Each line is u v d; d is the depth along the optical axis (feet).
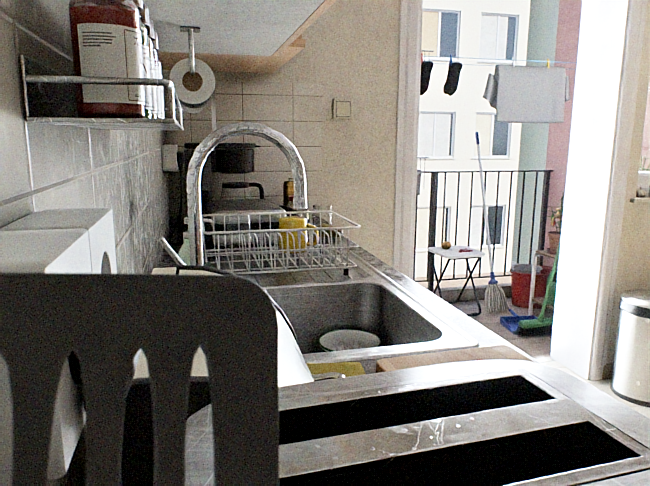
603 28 8.337
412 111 7.318
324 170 7.219
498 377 1.052
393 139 7.375
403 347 2.790
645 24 8.001
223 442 0.385
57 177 1.249
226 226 5.237
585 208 8.890
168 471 0.365
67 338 0.355
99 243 0.928
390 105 7.273
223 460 0.382
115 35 1.087
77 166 1.469
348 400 0.960
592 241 8.766
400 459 0.794
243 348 0.404
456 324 3.162
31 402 0.339
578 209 9.054
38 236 0.766
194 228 3.046
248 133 3.034
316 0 2.772
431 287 13.143
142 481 1.218
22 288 0.349
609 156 8.329
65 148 1.340
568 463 0.887
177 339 0.385
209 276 0.404
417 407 1.007
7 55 0.941
